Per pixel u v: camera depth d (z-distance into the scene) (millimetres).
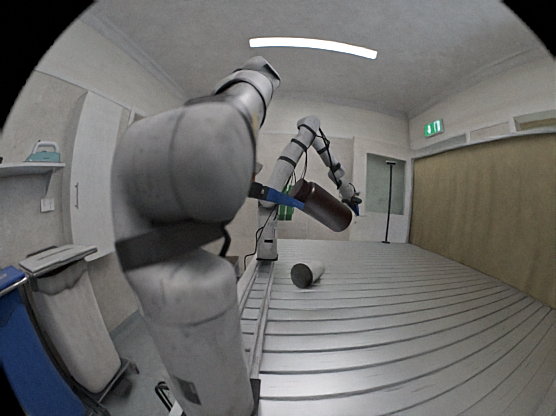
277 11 650
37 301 254
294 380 267
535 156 316
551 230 294
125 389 583
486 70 578
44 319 270
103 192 847
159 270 106
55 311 317
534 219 400
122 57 528
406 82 1392
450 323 387
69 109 333
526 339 213
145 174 83
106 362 571
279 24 806
